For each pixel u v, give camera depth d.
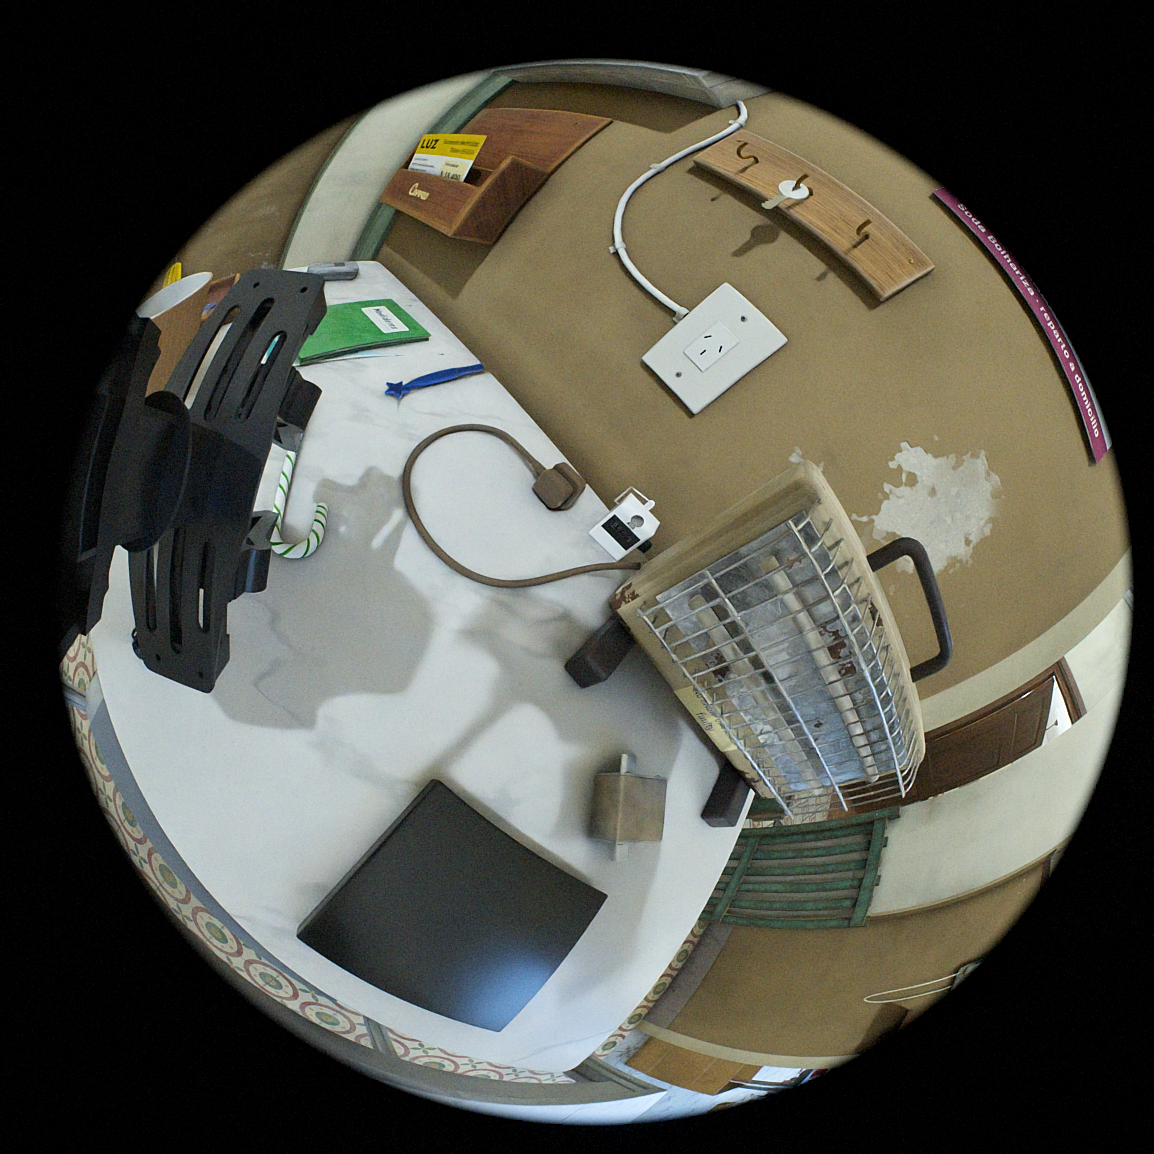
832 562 0.140
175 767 0.064
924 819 0.642
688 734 0.305
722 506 0.321
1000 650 0.184
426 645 0.204
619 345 0.288
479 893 0.136
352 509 0.203
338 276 0.254
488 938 0.121
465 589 0.237
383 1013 0.052
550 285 0.280
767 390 0.244
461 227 0.212
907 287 0.112
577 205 0.205
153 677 0.071
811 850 0.935
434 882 0.126
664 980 0.759
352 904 0.092
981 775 1.371
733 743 0.258
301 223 0.365
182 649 0.058
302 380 0.088
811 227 0.121
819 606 0.172
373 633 0.185
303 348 0.194
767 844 1.131
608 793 0.212
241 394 0.055
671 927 0.197
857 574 0.154
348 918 0.085
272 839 0.092
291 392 0.083
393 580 0.206
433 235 0.285
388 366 0.268
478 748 0.196
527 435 0.346
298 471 0.182
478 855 0.148
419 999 0.070
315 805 0.120
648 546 0.328
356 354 0.246
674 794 0.266
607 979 0.145
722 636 0.201
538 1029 0.092
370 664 0.177
